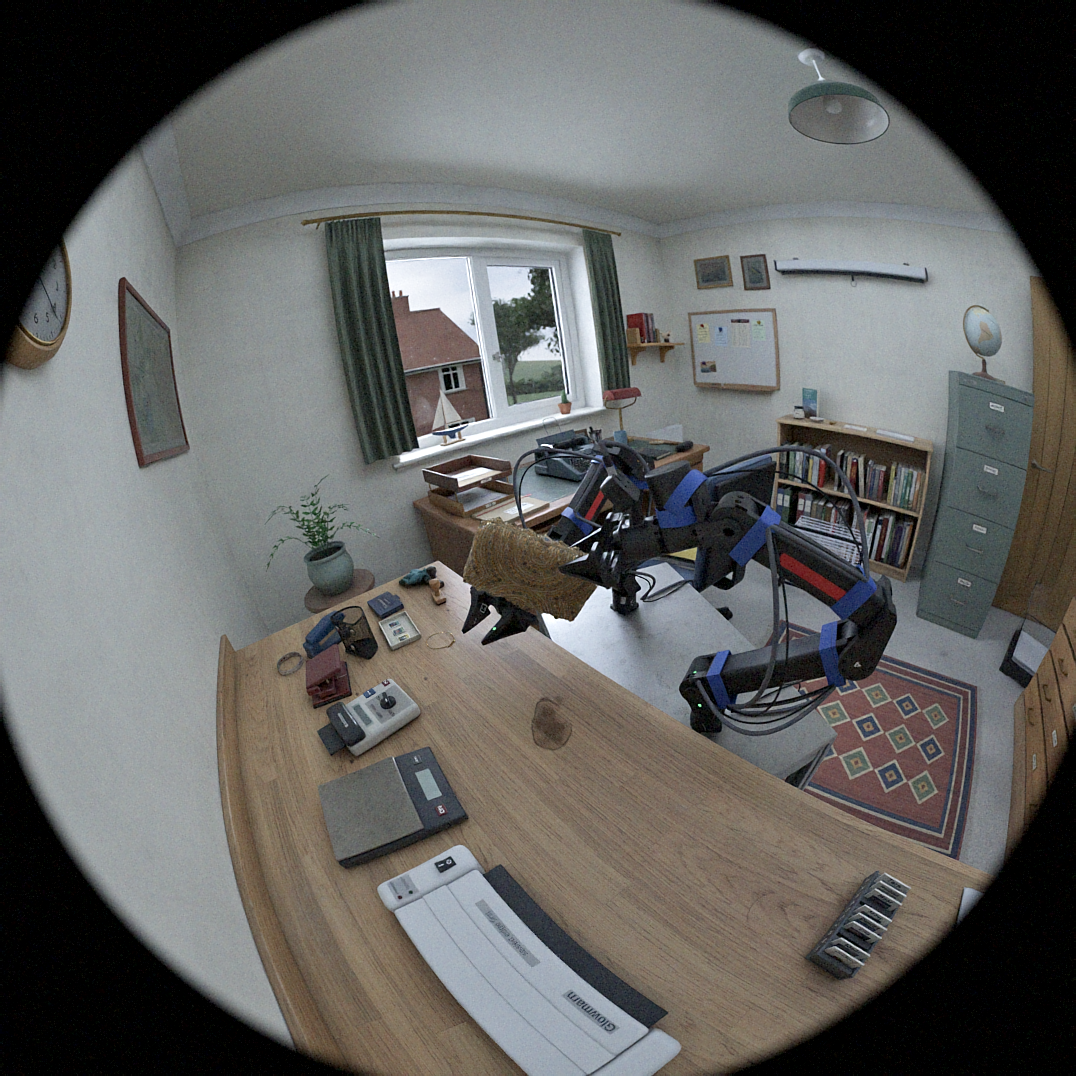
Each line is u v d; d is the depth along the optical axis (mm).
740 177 1323
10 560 109
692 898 305
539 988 196
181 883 164
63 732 123
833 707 1221
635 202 1880
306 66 306
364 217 1310
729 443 2811
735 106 667
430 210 1401
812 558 397
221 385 1198
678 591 1018
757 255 1950
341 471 1650
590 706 626
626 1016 153
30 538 147
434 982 227
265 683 740
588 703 632
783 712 603
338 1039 118
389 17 235
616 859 378
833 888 242
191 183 534
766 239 1847
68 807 84
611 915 308
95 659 234
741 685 527
